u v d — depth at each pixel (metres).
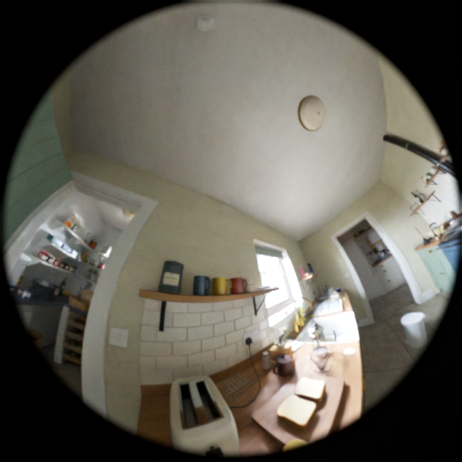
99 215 0.923
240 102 0.395
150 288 0.333
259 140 0.646
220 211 1.063
